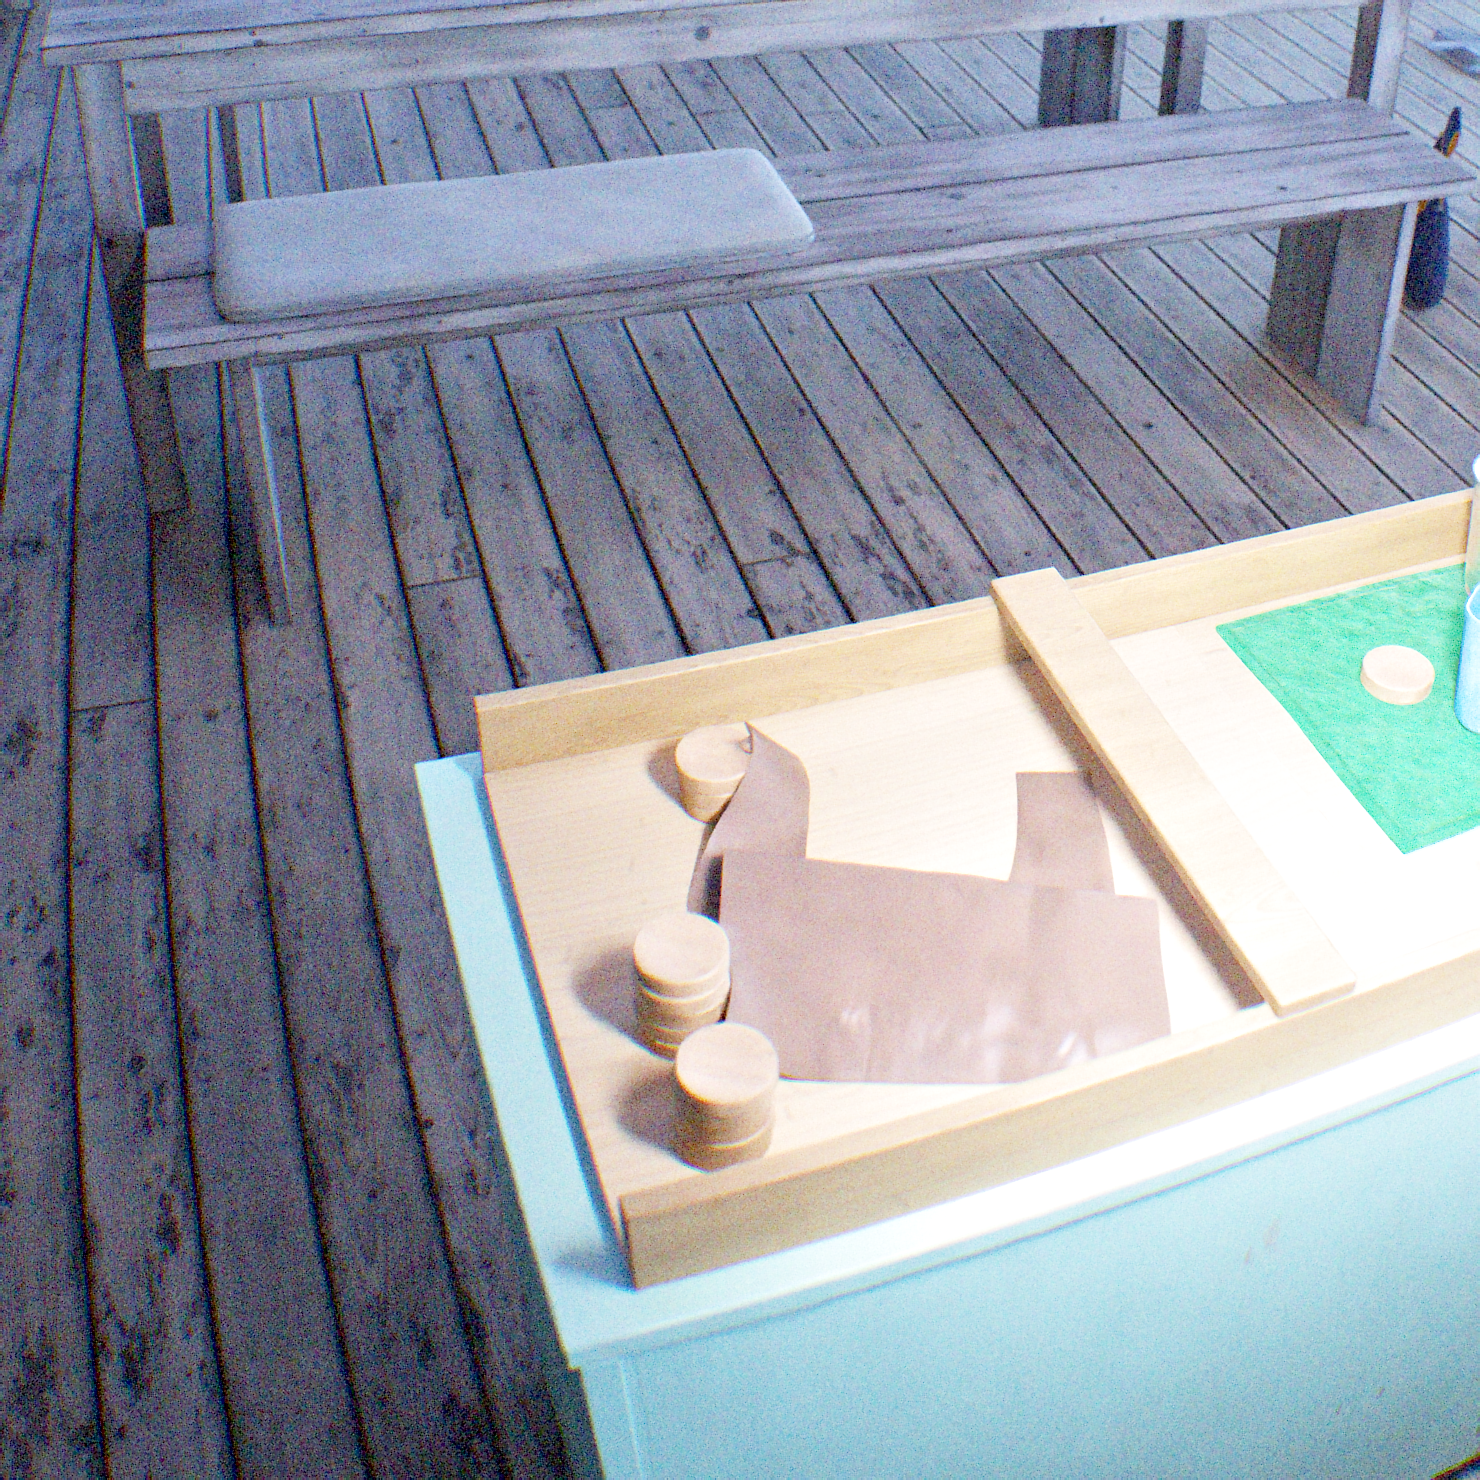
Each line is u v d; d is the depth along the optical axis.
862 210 2.614
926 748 1.172
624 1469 0.839
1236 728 1.214
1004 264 2.795
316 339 2.185
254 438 2.213
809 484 2.780
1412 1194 1.050
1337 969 0.939
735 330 3.188
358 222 2.362
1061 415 3.026
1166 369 3.193
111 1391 1.336
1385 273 2.956
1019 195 2.704
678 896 1.033
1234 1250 0.987
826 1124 0.897
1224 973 1.016
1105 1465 1.067
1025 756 1.173
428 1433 1.365
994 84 4.351
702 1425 0.851
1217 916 0.973
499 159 3.745
